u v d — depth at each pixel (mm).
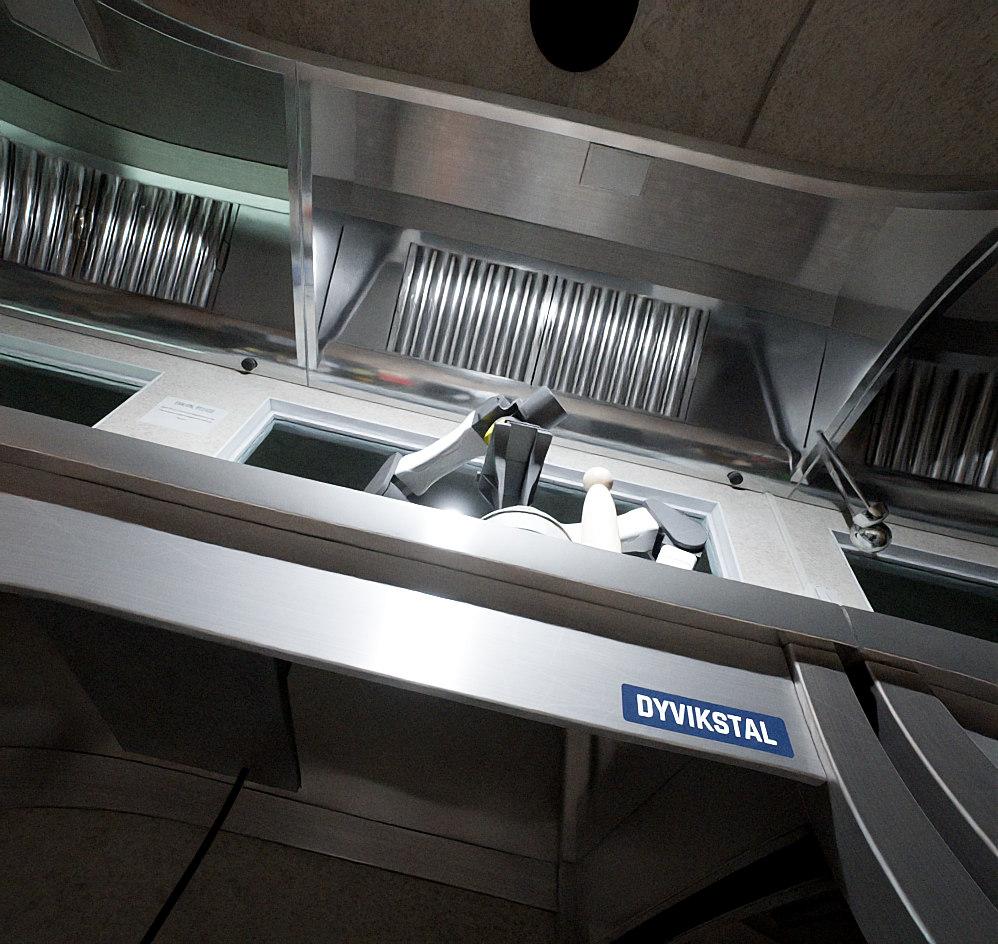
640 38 1453
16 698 698
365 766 666
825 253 1640
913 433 1703
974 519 1685
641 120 1566
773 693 361
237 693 570
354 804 766
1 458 402
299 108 1261
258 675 535
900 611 2648
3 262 1737
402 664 332
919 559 1675
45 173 1747
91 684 622
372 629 348
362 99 1582
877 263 1547
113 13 1584
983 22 1375
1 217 1750
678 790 534
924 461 1697
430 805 717
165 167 1739
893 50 1388
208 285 1736
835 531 1658
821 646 387
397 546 392
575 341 1717
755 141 1504
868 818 302
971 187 1225
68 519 372
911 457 1717
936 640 400
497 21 1477
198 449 1446
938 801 330
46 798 766
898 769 350
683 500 1677
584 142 1563
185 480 394
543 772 594
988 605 2530
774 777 396
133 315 1725
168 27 1217
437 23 1501
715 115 1529
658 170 1577
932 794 332
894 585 2546
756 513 1656
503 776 618
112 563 351
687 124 1553
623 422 1698
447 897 785
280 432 2557
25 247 1750
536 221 1722
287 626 339
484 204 1715
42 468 402
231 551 376
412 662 335
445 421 1756
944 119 1451
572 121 1192
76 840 781
